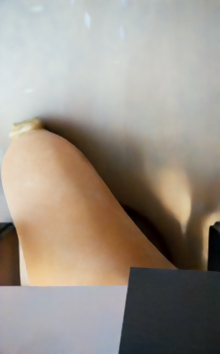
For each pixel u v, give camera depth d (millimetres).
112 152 120
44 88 115
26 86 115
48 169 90
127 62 114
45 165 91
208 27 112
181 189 124
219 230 92
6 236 90
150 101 117
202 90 116
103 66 114
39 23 110
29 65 113
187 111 118
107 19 111
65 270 83
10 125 117
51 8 110
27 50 112
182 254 130
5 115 117
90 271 82
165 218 126
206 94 117
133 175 122
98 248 84
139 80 115
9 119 117
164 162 122
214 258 95
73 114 117
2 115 117
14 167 94
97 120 118
